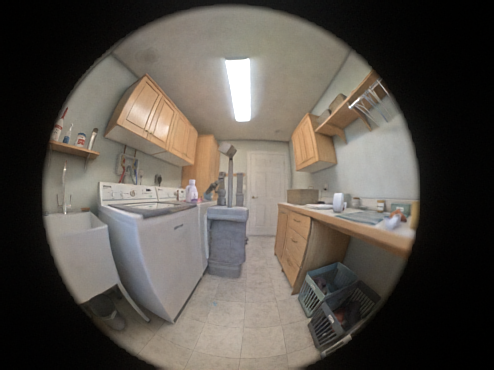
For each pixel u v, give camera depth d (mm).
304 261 679
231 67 640
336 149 854
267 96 1116
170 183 1674
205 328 367
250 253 1713
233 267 1089
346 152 691
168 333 219
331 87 495
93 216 327
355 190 614
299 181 2019
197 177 1970
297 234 878
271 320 428
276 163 2512
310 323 236
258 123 1861
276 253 1426
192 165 1989
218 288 889
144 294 347
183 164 1766
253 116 1654
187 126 1463
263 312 537
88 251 129
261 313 529
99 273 141
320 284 474
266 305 617
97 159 428
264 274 1119
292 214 1050
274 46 294
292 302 575
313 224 681
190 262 781
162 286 396
